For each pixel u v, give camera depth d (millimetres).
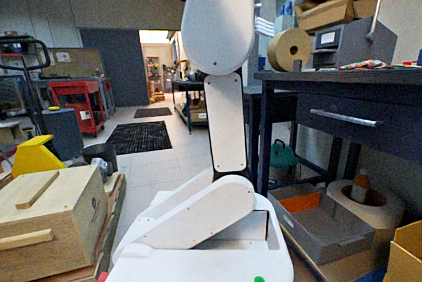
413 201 1059
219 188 564
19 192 879
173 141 2935
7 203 802
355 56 864
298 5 1412
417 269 420
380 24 850
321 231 930
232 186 560
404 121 428
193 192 753
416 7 931
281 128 3439
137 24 5851
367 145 513
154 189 1709
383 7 1071
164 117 4640
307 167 1820
